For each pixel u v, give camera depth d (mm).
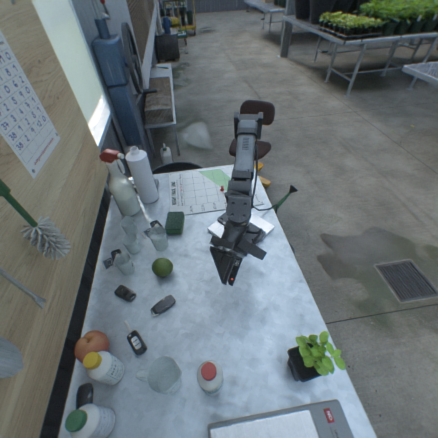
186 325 684
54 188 659
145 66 1960
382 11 3474
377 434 1171
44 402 513
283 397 561
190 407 556
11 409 432
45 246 504
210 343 648
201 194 1062
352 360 1388
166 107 2568
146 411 554
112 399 573
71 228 718
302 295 729
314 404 510
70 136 791
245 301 725
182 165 1812
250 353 627
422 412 1220
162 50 5677
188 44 7107
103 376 527
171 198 1052
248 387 577
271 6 6249
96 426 468
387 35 3449
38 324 526
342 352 1418
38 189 590
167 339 660
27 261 519
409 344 1432
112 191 897
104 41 1281
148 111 2546
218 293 746
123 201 929
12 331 456
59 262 634
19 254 500
